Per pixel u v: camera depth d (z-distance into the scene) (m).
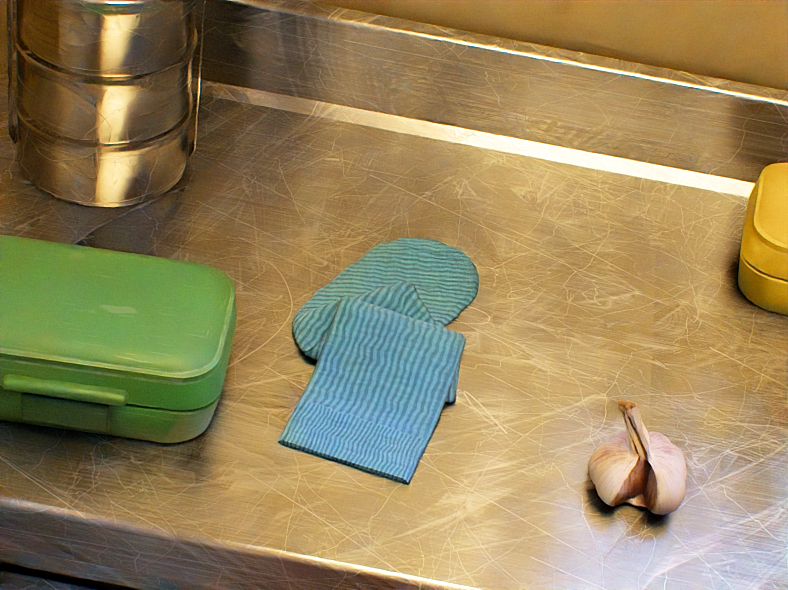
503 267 1.178
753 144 1.263
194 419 0.990
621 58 1.265
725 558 0.996
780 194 1.175
